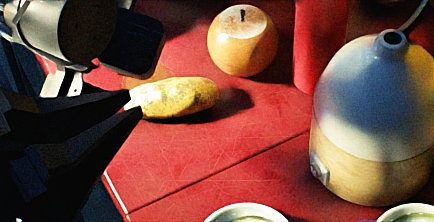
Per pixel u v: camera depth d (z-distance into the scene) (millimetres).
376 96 687
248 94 875
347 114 702
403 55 683
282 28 940
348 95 698
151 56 621
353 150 716
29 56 1252
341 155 732
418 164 732
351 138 709
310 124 845
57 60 668
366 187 749
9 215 458
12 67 1774
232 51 842
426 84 694
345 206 778
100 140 474
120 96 501
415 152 712
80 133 473
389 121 689
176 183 801
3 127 480
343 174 750
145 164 818
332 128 720
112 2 585
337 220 768
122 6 705
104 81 893
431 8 955
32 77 1345
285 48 918
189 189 796
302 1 778
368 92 689
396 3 937
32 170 445
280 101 867
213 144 832
